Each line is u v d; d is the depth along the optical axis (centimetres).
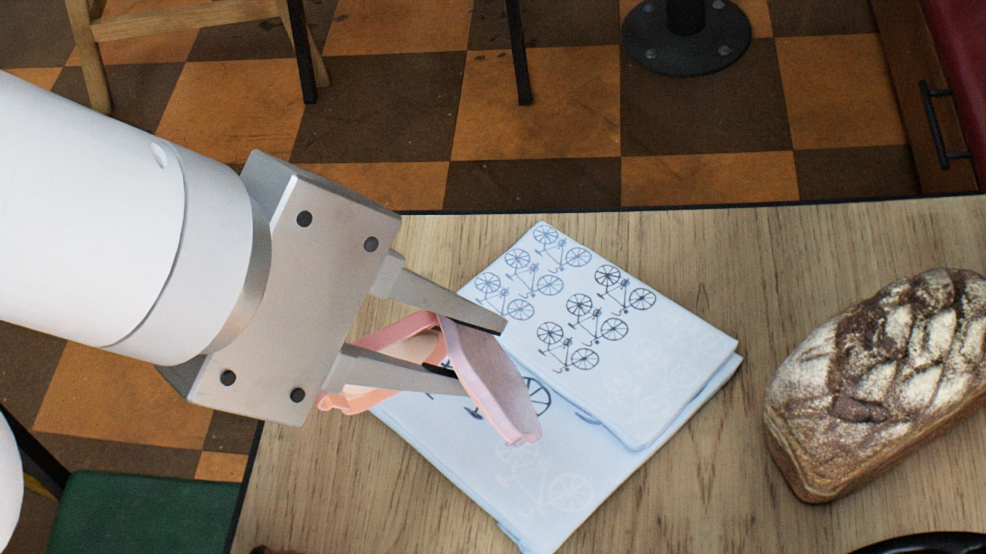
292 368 39.6
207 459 154.6
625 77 200.6
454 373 46.8
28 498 154.0
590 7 218.9
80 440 161.3
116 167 32.7
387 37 225.1
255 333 38.3
